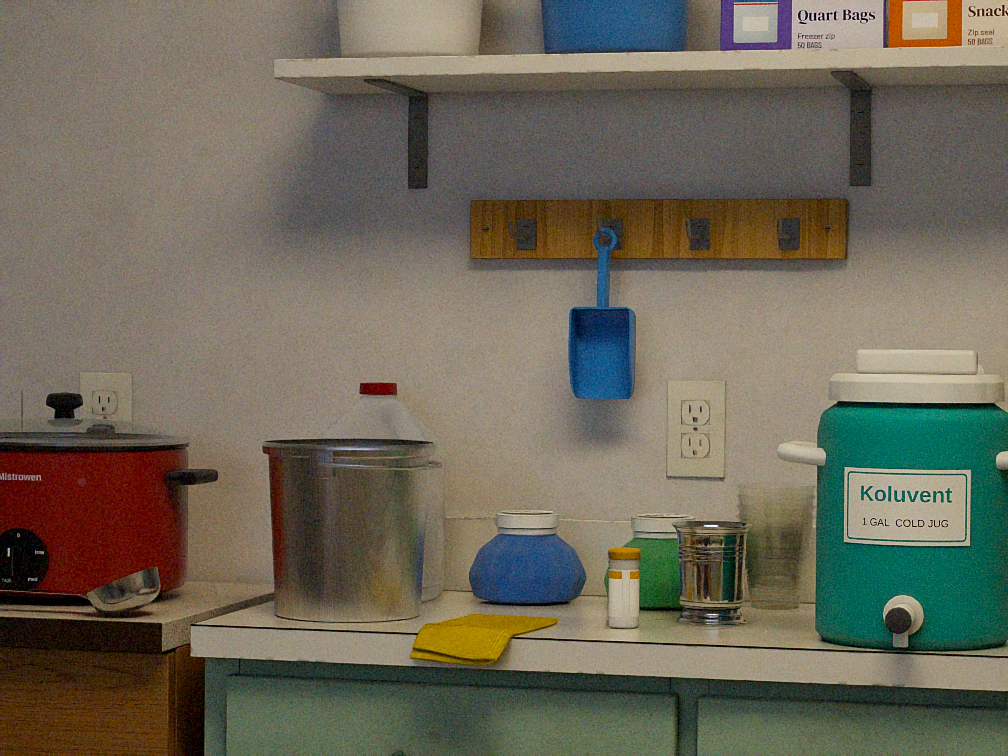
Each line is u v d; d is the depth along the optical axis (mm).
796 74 2843
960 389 2543
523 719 2648
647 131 3041
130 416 3206
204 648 2712
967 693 2552
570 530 3052
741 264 3015
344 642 2672
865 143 2972
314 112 3145
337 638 2674
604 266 2983
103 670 2770
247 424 3172
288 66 2935
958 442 2531
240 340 3173
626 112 3047
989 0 2824
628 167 3047
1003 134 2937
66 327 3231
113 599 2752
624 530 3036
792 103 2997
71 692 2780
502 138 3086
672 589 2881
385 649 2661
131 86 3205
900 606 2500
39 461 2869
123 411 3207
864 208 2978
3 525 2881
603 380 3012
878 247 2974
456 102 3099
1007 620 2580
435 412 3111
